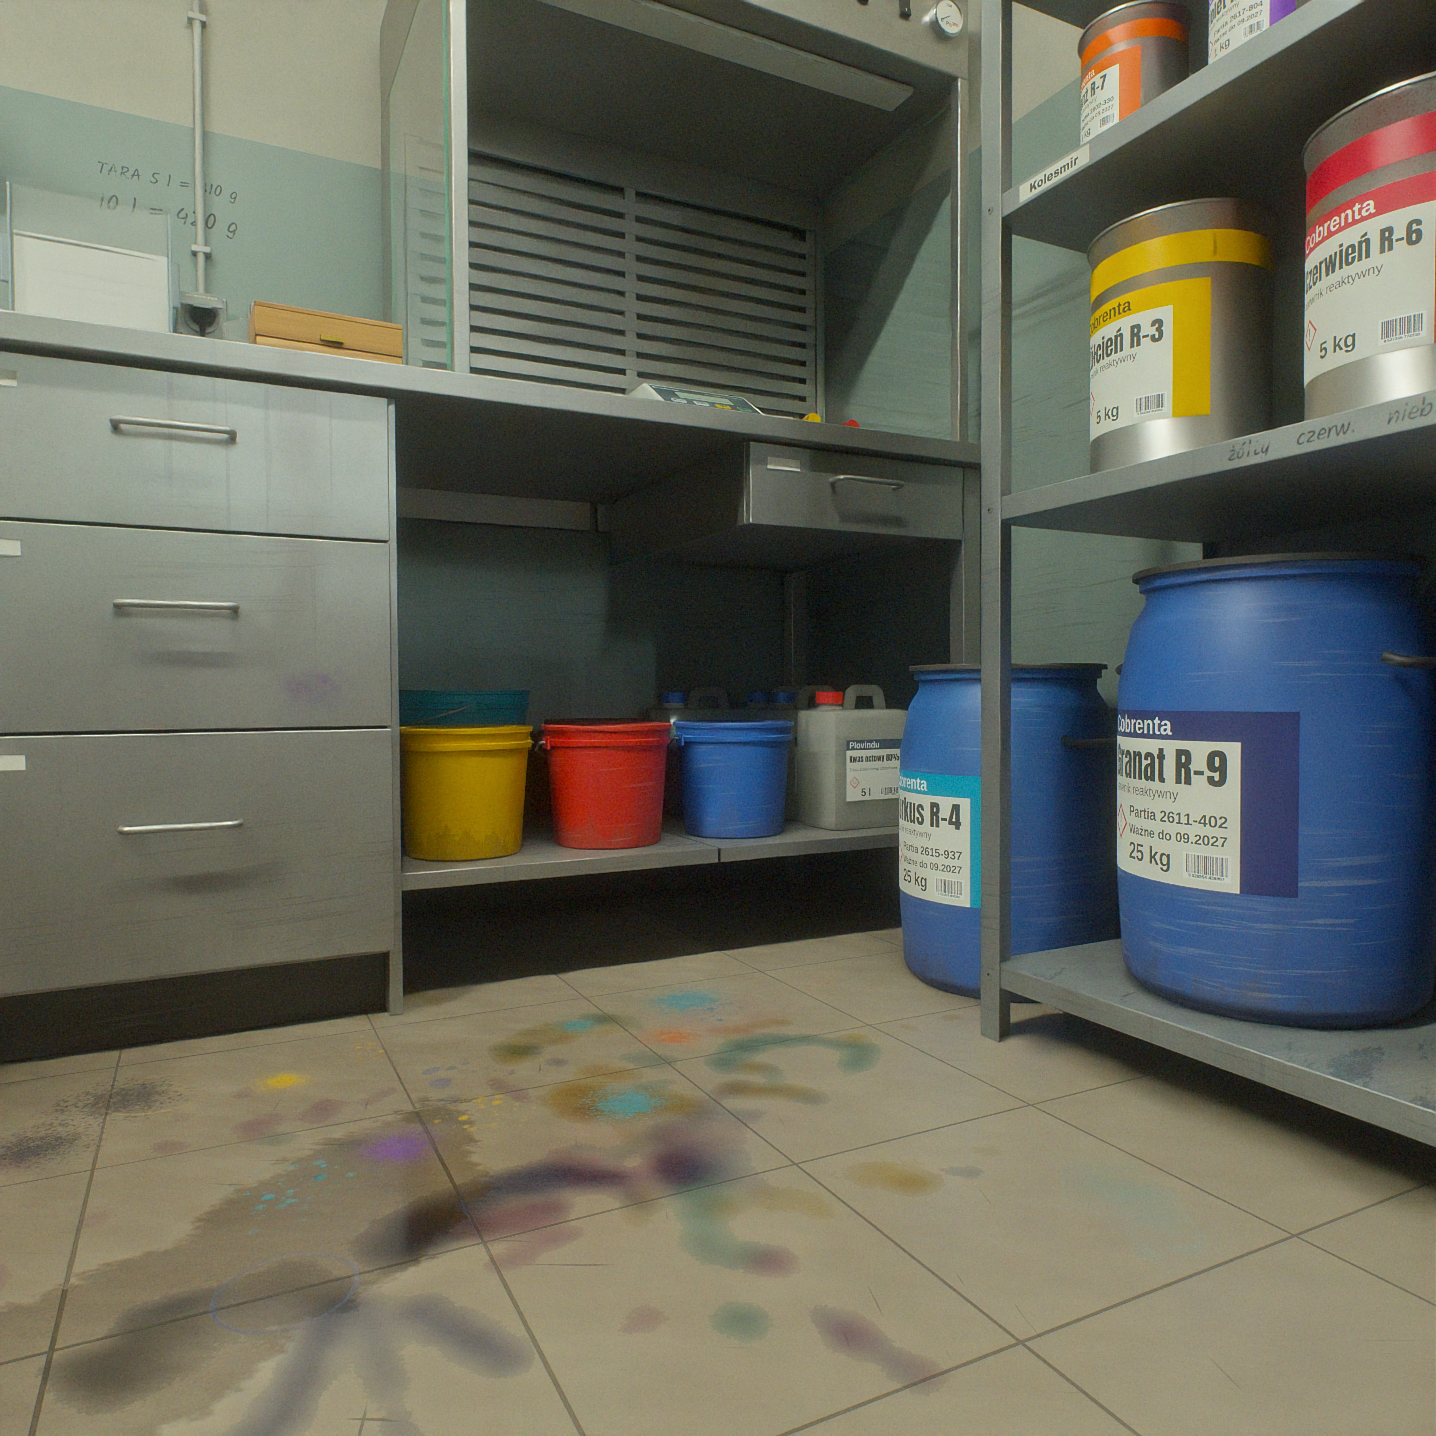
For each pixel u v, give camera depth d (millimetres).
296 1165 972
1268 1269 789
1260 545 1444
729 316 2250
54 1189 927
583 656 2228
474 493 2076
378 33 2010
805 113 1971
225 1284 776
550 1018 1409
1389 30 918
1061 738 1427
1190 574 1110
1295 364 1394
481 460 1787
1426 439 883
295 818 1344
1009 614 1315
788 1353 692
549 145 2013
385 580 1390
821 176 2211
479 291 1998
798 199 2274
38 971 1218
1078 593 1745
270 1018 1390
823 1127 1051
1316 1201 894
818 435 1672
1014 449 1876
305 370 1316
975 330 1965
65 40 1774
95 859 1242
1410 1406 638
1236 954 1061
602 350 2117
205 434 1287
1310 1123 1055
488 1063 1238
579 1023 1386
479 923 1996
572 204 2081
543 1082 1177
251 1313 740
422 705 1779
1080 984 1214
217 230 1888
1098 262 1211
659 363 2129
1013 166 1867
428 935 1899
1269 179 1185
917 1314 734
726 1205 892
